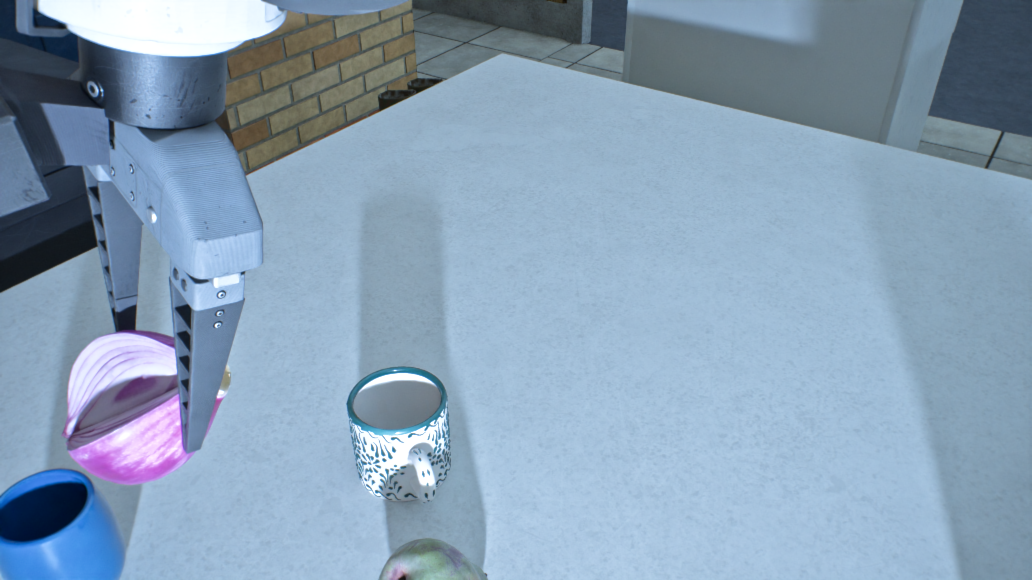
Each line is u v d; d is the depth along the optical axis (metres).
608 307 0.957
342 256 1.047
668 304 0.961
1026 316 0.941
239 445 0.779
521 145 1.311
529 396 0.833
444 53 4.015
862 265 1.028
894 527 0.700
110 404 0.384
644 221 1.117
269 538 0.691
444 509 0.716
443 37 4.219
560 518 0.708
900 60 1.995
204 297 0.299
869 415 0.810
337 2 0.165
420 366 0.872
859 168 1.244
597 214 1.132
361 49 2.915
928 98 2.486
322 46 2.760
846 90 2.102
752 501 0.723
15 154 0.254
